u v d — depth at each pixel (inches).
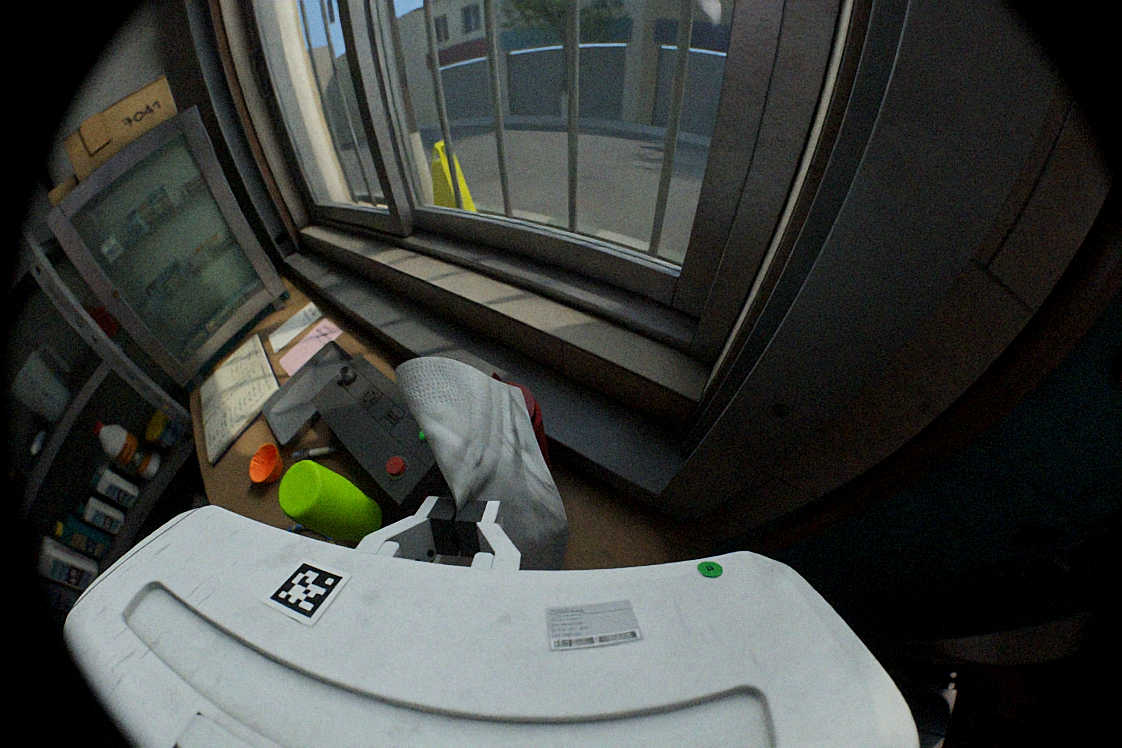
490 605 2.14
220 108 11.37
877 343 3.44
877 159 2.02
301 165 21.26
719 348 12.35
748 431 6.46
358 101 11.88
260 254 19.77
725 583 2.37
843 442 8.80
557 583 2.47
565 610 2.14
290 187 22.99
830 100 3.40
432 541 3.81
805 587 2.03
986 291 3.19
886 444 7.59
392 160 15.59
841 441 8.83
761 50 5.11
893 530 17.45
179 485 22.08
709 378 12.33
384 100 12.70
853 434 8.31
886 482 5.28
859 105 2.63
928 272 2.34
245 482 12.77
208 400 15.72
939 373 5.11
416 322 18.69
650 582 2.47
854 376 4.03
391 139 15.03
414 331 18.15
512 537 5.57
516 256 17.46
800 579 2.16
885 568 21.21
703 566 2.63
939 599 15.98
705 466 8.42
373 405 14.11
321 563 2.12
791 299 6.00
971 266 3.24
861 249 2.84
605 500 13.92
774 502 13.67
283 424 15.62
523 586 2.40
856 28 1.99
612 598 2.30
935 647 14.08
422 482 12.05
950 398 5.15
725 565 2.62
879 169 2.07
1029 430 5.84
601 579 2.54
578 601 2.26
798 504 12.64
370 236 22.18
